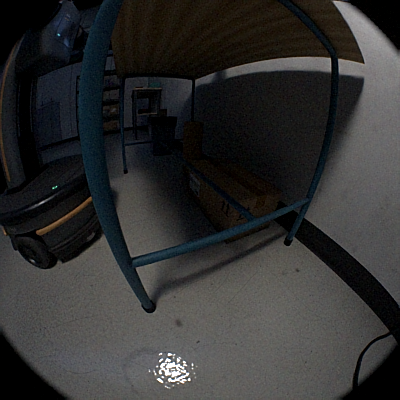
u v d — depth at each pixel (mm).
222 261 479
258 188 546
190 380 156
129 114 3504
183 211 707
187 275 424
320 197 465
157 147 1422
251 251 521
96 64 70
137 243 512
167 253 230
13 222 175
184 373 172
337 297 307
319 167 371
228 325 293
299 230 570
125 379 122
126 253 187
